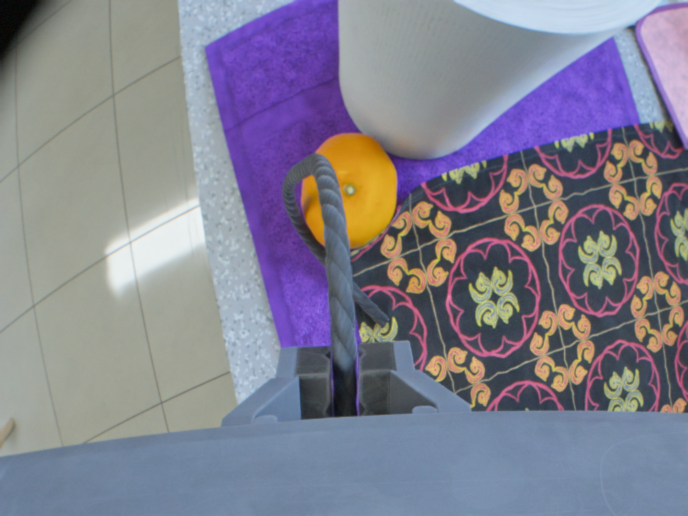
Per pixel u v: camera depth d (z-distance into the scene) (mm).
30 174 864
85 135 892
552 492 96
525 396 390
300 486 91
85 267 996
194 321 1117
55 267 967
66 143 879
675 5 304
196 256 1075
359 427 103
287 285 332
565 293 374
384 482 93
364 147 276
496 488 95
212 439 96
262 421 116
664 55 335
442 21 124
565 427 110
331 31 285
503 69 152
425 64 160
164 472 89
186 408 1169
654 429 114
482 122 242
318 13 279
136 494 85
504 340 374
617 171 355
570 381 394
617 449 107
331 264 138
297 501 88
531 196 349
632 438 111
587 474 101
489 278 359
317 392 136
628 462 105
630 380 405
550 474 100
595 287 378
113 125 911
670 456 108
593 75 330
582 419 113
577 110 337
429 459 99
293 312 338
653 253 379
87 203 950
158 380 1131
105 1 781
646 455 107
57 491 82
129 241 1015
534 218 354
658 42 330
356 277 339
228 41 269
